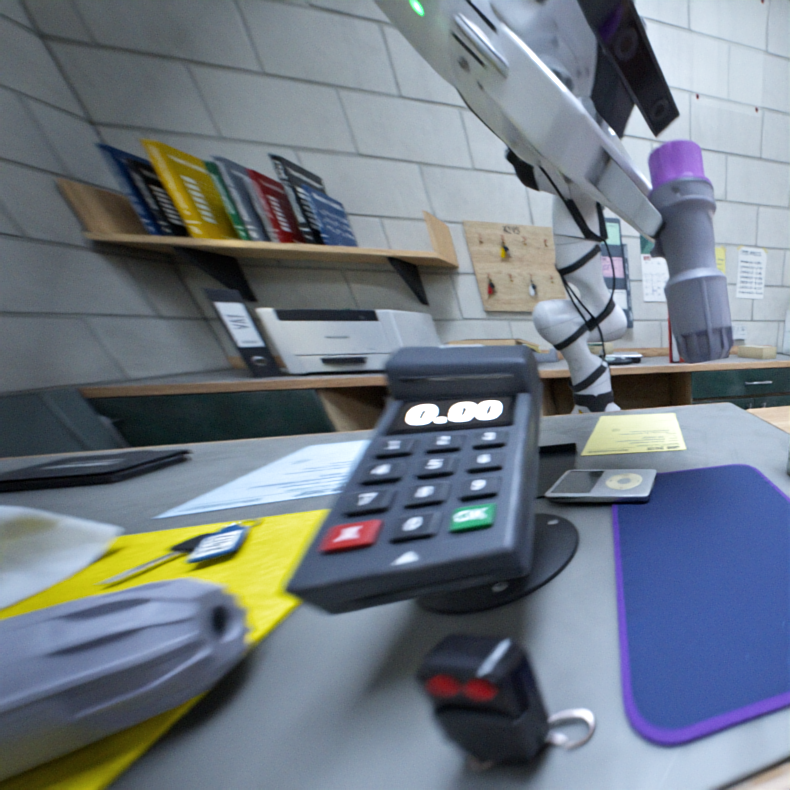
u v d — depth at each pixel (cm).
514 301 176.1
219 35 118.8
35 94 105.7
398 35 131.5
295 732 13.7
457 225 158.8
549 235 170.0
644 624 18.3
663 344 212.0
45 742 11.3
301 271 148.2
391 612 19.5
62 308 105.5
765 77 174.9
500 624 18.7
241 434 122.9
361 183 143.6
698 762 12.7
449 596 19.9
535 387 23.4
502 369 21.0
